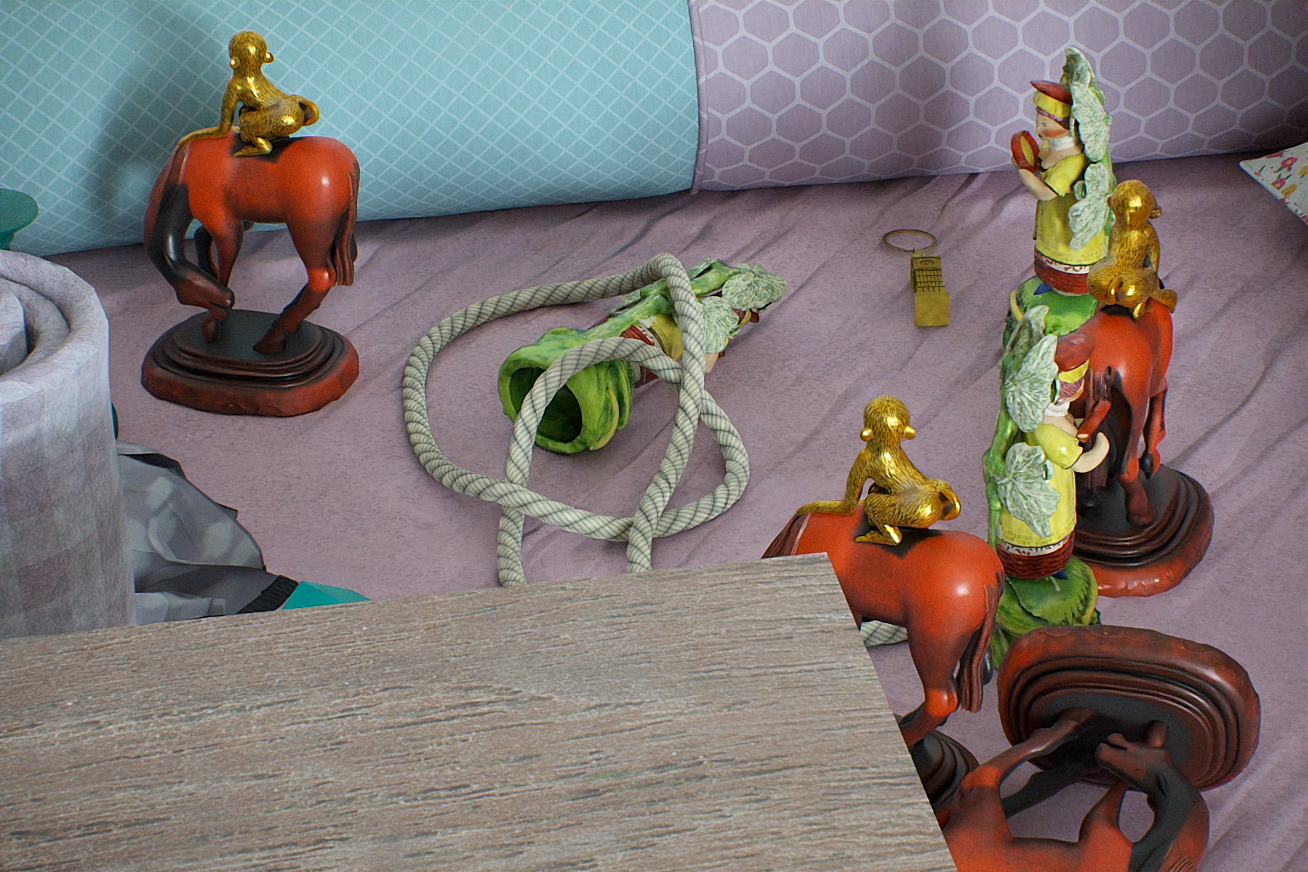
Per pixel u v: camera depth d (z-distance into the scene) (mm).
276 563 1671
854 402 1790
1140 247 1587
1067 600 1563
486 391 1802
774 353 1833
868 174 1968
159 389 1800
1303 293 1876
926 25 1920
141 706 949
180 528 1626
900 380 1808
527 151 1910
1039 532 1537
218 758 928
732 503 1701
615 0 1907
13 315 1153
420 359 1810
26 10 1872
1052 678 1469
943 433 1763
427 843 896
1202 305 1866
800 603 986
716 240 1938
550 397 1708
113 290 1891
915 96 1927
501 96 1895
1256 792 1504
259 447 1761
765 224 1950
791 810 905
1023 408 1519
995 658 1579
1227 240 1928
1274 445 1746
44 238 1897
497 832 899
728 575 998
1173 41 1934
